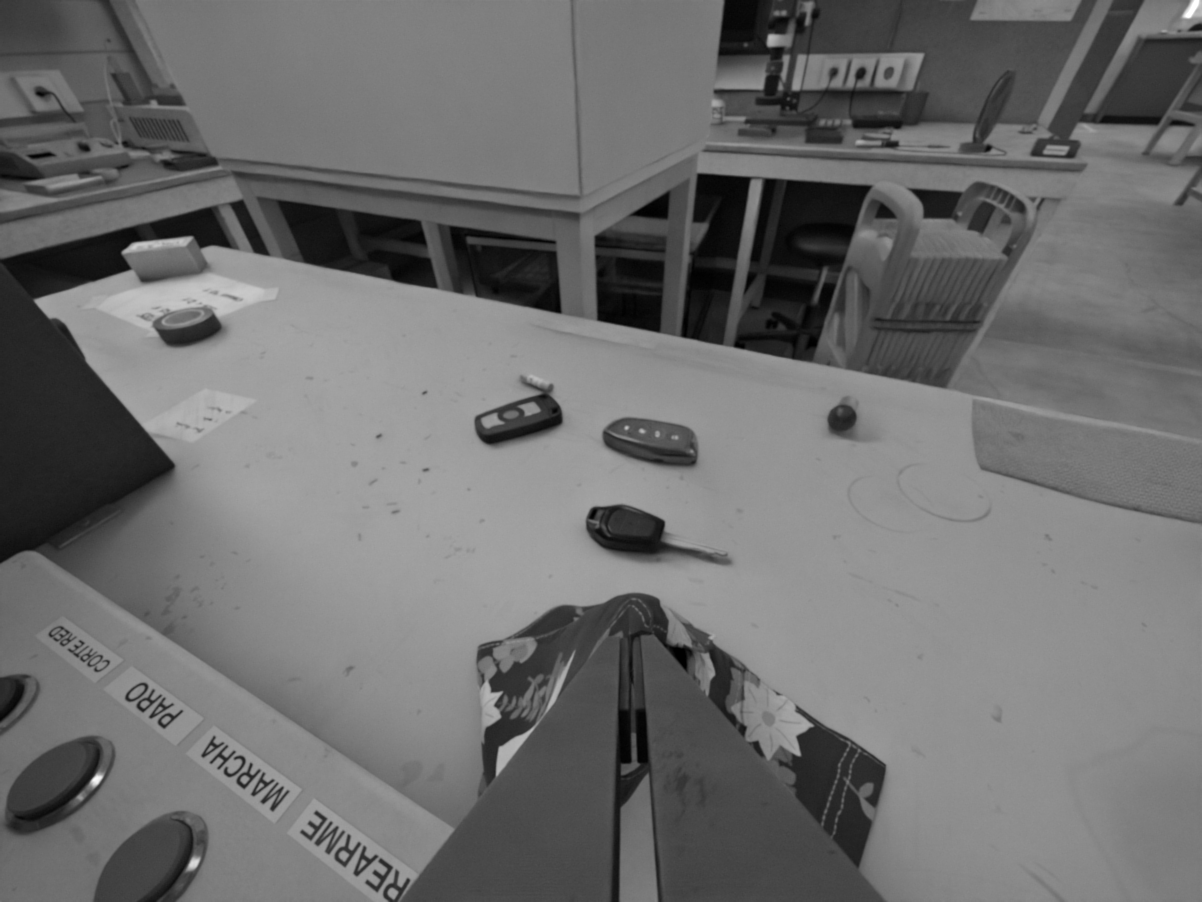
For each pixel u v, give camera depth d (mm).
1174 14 6031
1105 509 340
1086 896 190
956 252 1018
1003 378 1934
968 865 197
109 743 178
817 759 225
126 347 553
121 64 1711
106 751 176
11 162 1339
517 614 287
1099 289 2560
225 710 188
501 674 244
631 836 192
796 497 354
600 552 320
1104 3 1537
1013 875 195
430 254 2332
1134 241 3106
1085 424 410
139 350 547
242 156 974
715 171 1662
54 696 194
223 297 656
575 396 460
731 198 2346
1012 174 1349
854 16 1792
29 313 297
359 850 155
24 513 321
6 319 290
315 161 894
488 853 51
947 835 204
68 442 330
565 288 834
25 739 182
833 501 350
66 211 1199
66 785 164
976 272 1025
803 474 373
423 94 717
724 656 241
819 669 258
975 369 1989
